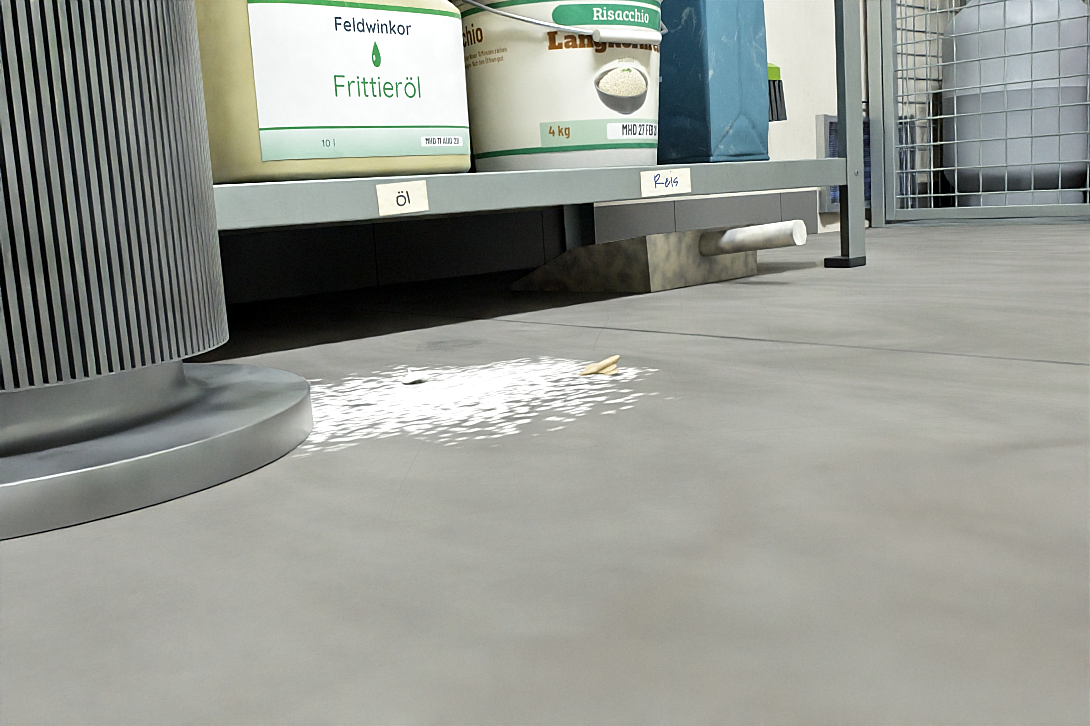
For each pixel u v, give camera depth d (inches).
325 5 31.89
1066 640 9.45
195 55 19.31
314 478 16.97
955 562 11.55
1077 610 10.07
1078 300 32.79
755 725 8.36
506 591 11.59
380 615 11.12
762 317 33.46
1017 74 79.57
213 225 19.89
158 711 9.22
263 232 51.46
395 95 33.84
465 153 36.29
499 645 10.19
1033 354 23.92
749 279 46.76
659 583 11.53
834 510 13.66
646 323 33.79
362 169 33.22
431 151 34.98
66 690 9.73
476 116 42.62
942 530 12.61
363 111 33.06
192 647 10.57
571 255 45.97
